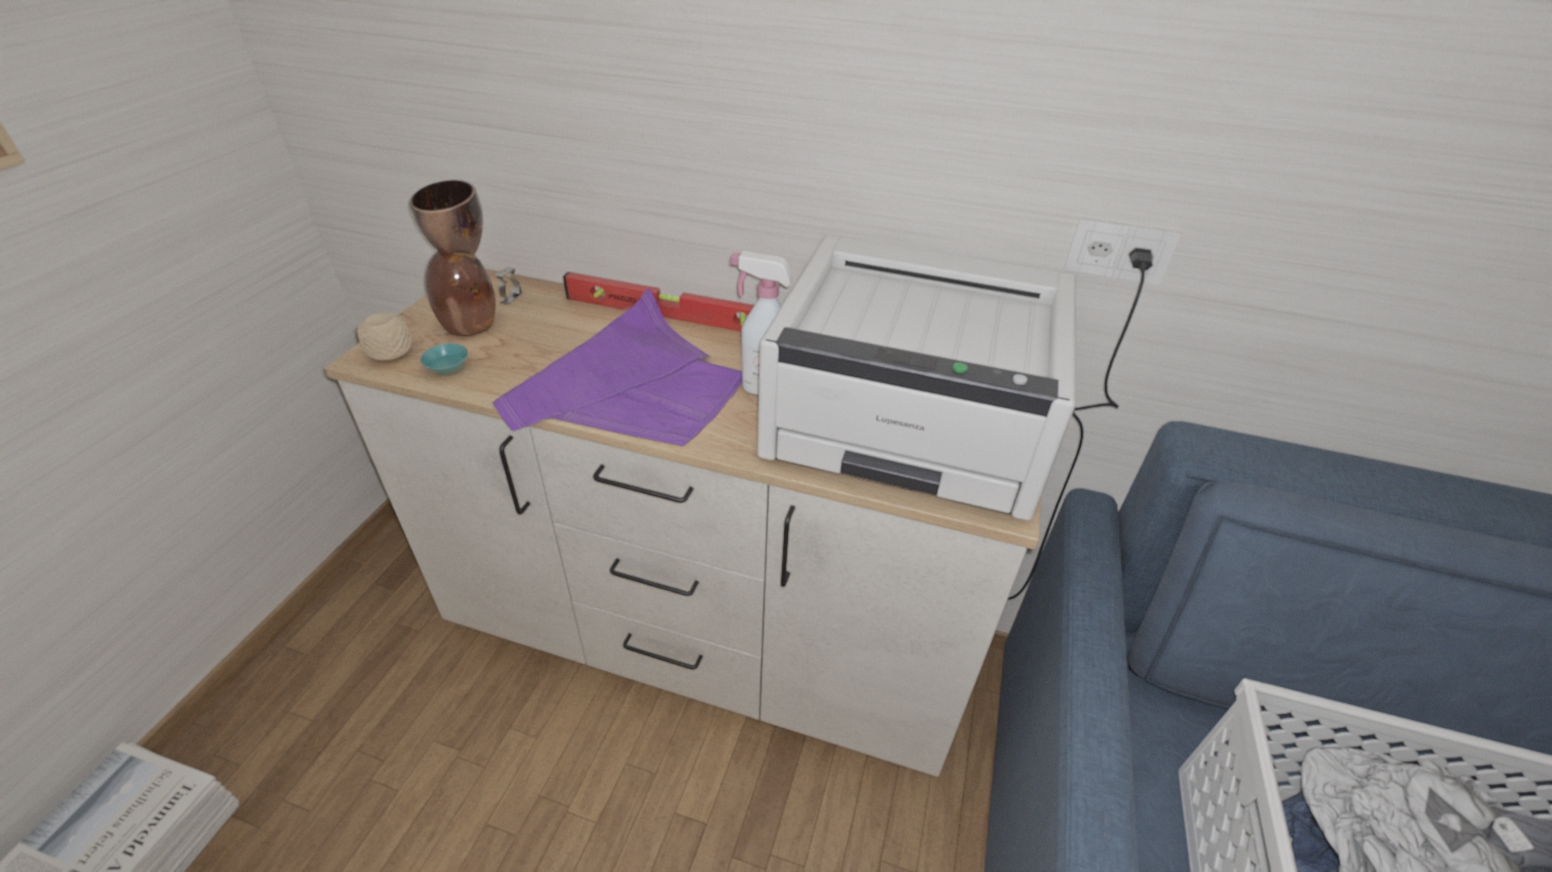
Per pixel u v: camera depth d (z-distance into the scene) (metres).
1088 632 1.168
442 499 1.444
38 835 1.325
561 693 1.698
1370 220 1.021
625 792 1.531
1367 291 1.077
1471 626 1.011
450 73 1.321
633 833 1.470
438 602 1.724
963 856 1.453
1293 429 1.242
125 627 1.448
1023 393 0.911
